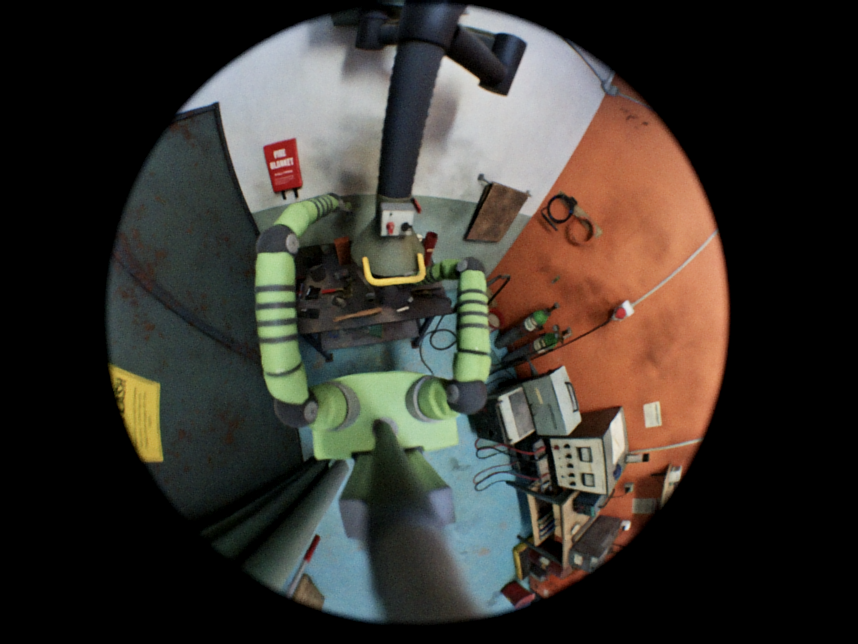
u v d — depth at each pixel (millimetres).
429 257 1134
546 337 1283
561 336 1100
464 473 1251
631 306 624
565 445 767
